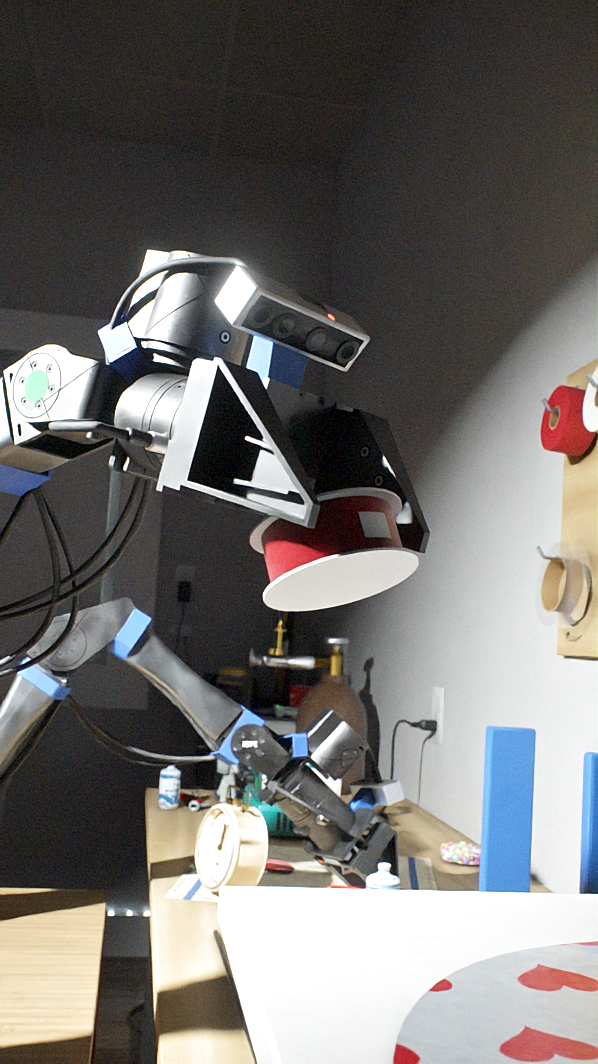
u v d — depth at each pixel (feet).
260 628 11.816
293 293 1.755
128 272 11.937
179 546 11.745
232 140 11.915
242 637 11.772
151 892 4.227
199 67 10.414
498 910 2.018
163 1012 2.890
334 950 1.692
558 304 5.170
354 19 9.445
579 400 4.435
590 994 1.500
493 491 5.923
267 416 1.557
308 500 1.478
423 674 7.061
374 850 3.898
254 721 3.902
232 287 1.689
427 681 6.952
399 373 8.456
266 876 4.580
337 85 10.589
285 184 12.361
